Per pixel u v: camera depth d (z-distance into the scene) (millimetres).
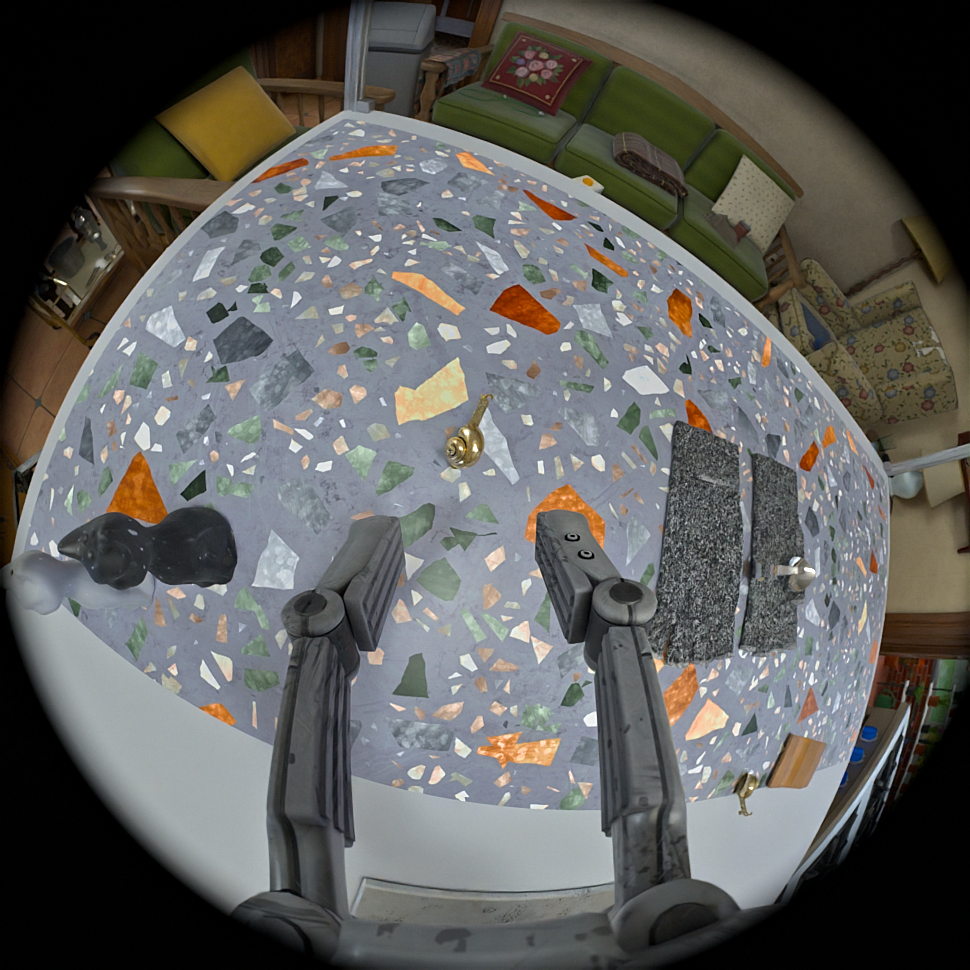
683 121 1049
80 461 150
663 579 259
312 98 1299
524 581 234
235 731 160
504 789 200
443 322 252
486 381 253
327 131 261
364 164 264
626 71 909
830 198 1105
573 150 1088
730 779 255
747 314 392
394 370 235
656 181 1161
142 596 148
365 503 214
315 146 253
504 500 240
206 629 168
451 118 1038
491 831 191
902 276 1119
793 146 970
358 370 228
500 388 255
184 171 549
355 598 60
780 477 329
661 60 873
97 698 123
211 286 203
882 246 1107
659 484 281
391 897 146
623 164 1124
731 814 249
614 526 261
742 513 309
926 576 846
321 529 203
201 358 194
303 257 229
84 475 150
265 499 196
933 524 876
